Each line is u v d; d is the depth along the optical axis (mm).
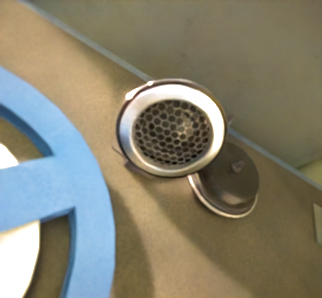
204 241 184
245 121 315
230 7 223
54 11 255
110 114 187
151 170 168
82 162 149
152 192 179
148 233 166
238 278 186
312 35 228
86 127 173
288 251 222
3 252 117
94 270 130
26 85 151
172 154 165
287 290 204
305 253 231
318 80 259
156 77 291
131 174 176
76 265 127
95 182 148
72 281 124
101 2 240
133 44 266
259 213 222
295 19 221
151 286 154
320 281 227
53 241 138
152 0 231
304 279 218
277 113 298
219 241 190
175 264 167
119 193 167
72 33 202
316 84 262
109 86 196
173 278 162
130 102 147
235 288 182
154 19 243
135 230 162
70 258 137
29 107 146
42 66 175
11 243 120
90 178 148
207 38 247
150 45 263
